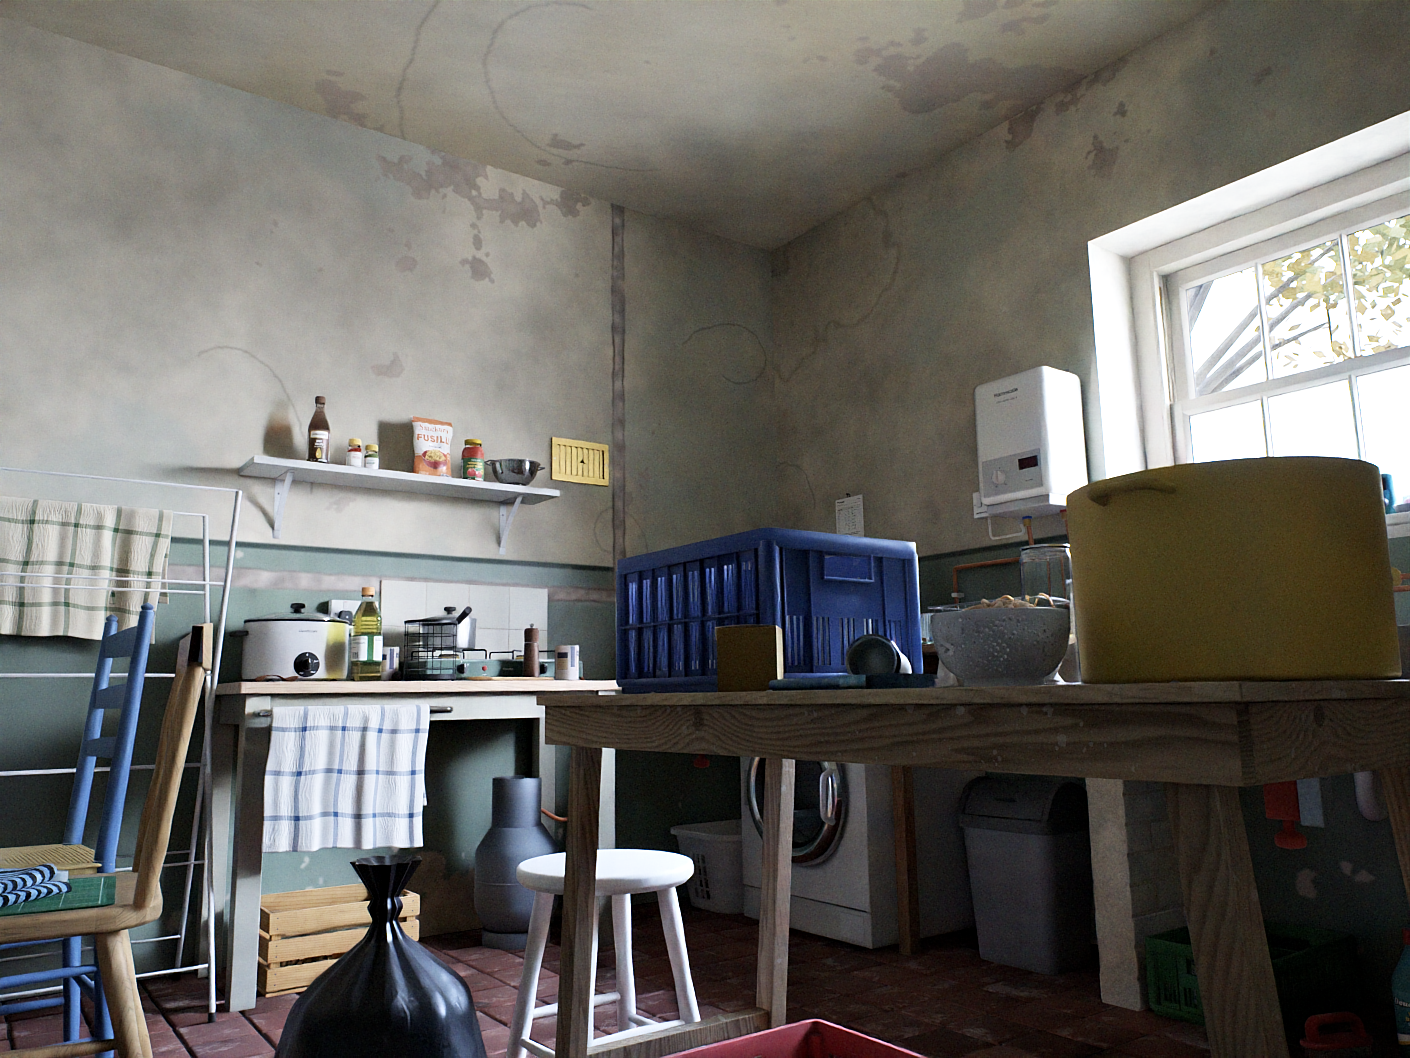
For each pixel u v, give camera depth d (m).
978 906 2.927
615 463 3.973
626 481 3.991
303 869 3.120
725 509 4.257
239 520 3.150
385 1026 1.464
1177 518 0.953
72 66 3.053
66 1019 2.176
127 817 2.872
